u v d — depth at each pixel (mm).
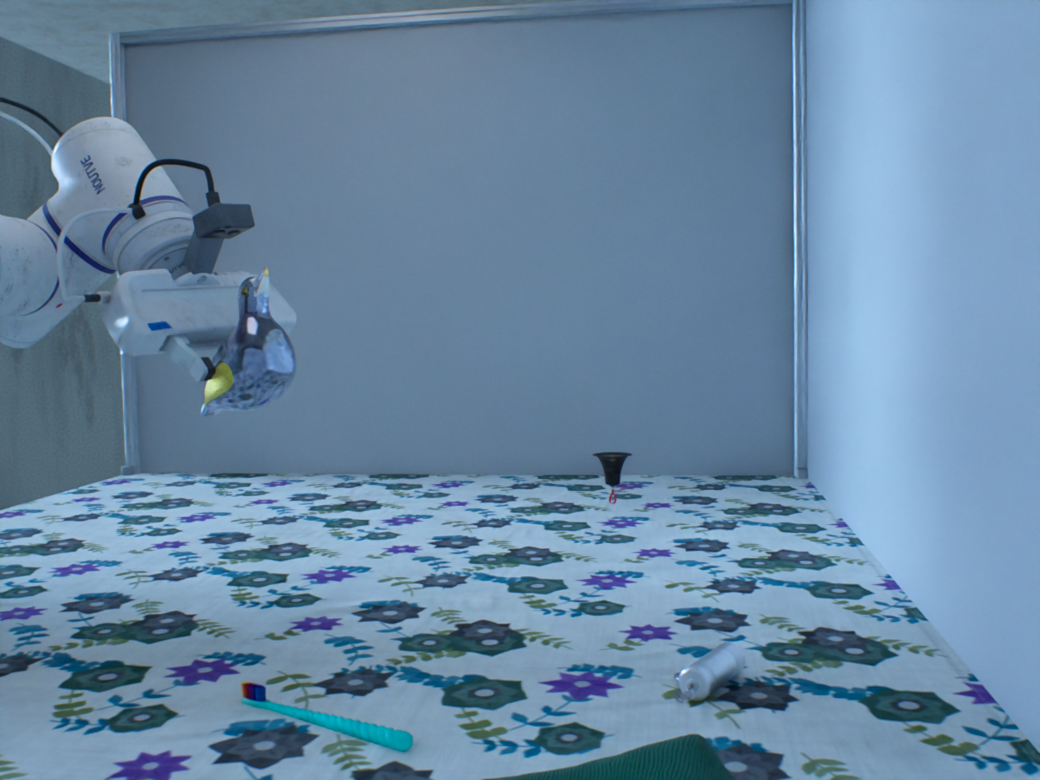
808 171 1732
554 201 1840
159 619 990
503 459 1887
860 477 1281
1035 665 658
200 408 1965
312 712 728
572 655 866
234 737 703
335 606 1029
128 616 1001
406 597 1058
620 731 704
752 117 1781
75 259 1040
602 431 1857
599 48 1810
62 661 867
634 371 1841
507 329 1869
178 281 1000
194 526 1449
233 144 1919
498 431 1884
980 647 779
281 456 1948
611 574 1139
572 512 1508
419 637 923
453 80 1851
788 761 649
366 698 774
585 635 920
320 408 1930
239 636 933
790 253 1788
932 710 726
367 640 917
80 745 690
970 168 796
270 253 1923
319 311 1917
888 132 1094
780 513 1469
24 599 1068
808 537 1306
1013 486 702
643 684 794
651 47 1797
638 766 546
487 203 1858
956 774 623
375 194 1887
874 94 1165
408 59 1860
